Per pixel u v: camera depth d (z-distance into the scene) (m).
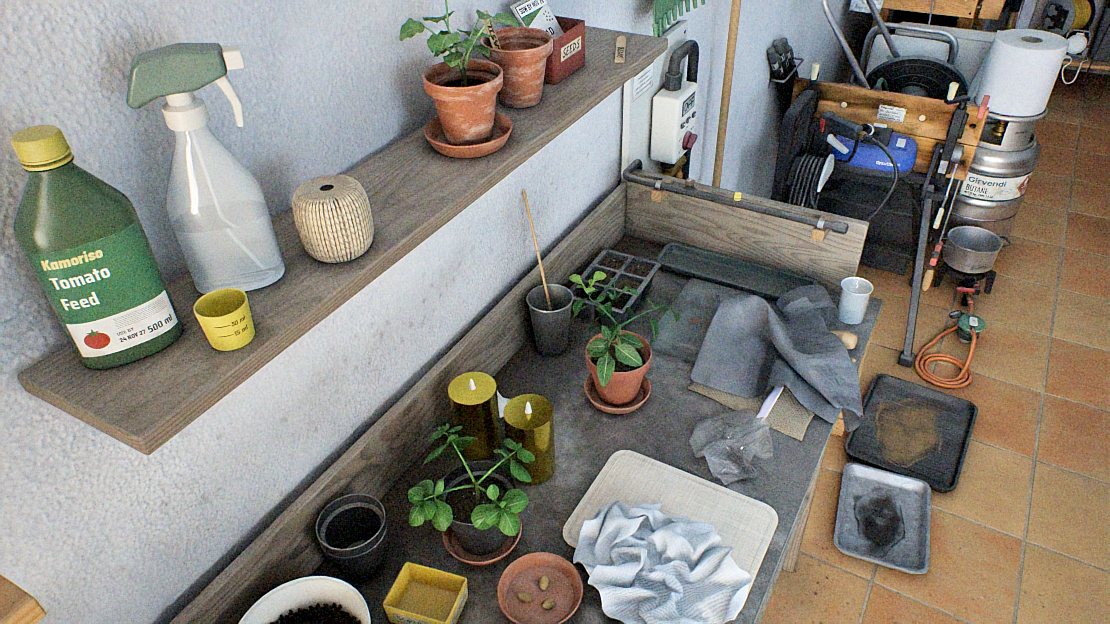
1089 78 4.590
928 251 3.237
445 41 0.892
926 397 2.564
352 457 1.117
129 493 0.848
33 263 0.623
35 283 0.695
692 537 1.098
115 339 0.677
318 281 0.791
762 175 2.977
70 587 0.819
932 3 3.176
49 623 0.809
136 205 0.757
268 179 0.885
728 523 1.157
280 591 0.989
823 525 2.185
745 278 1.642
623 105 1.659
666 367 1.435
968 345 2.768
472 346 1.325
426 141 1.040
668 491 1.206
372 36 0.966
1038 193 3.580
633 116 1.684
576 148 1.542
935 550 2.115
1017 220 3.405
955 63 3.181
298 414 1.047
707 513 1.172
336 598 1.007
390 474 1.215
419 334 1.242
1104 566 2.068
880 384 2.617
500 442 1.284
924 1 3.200
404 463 1.242
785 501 1.190
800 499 1.192
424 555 1.131
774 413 1.334
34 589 0.782
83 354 0.678
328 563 1.124
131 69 0.647
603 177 1.698
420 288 1.207
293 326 0.737
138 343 0.691
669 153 1.782
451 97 0.948
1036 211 3.459
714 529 1.149
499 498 1.108
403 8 1.000
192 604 0.940
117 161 0.727
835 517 2.205
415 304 1.207
